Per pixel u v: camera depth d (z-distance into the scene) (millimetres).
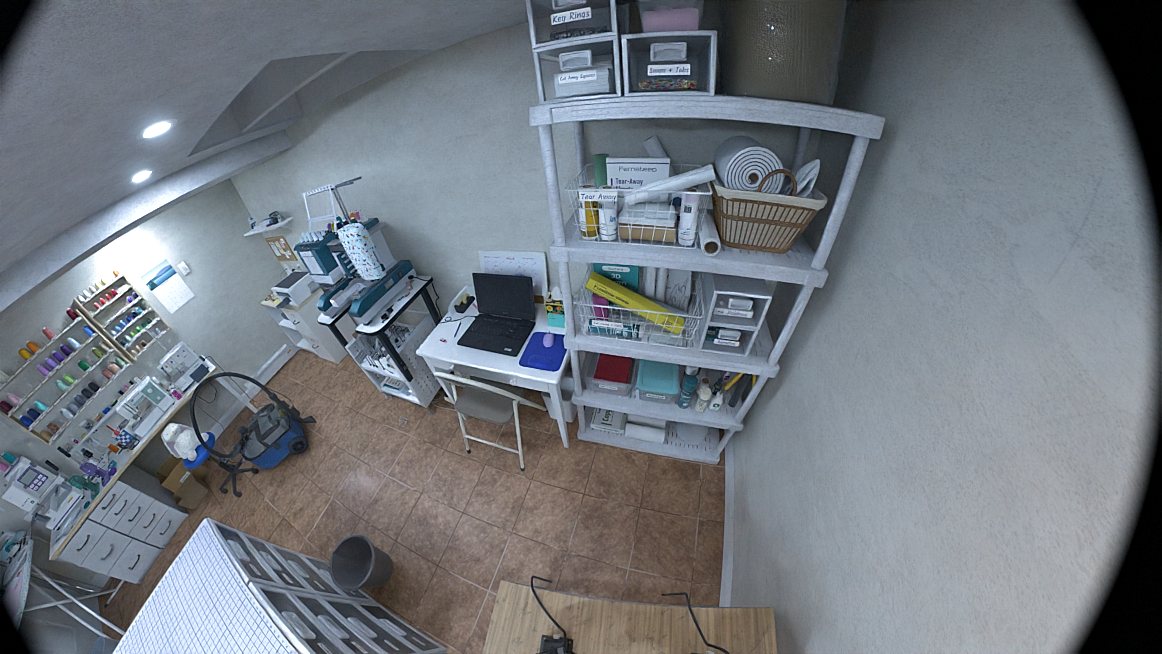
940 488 293
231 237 2151
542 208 1403
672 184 811
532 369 1394
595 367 1604
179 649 409
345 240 1231
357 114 1296
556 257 997
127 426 1233
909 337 433
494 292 1628
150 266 1494
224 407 2213
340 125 1366
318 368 2727
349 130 1377
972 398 269
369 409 2249
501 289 1601
